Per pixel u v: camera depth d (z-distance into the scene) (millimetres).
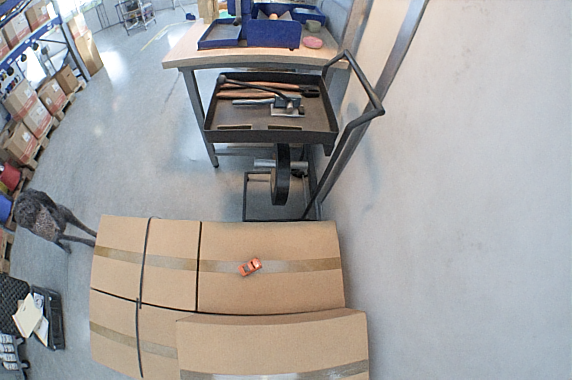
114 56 2566
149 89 1950
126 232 757
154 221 800
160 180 1388
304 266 764
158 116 1722
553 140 87
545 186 108
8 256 708
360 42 657
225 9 1095
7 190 924
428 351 280
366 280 665
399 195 513
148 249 736
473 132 255
